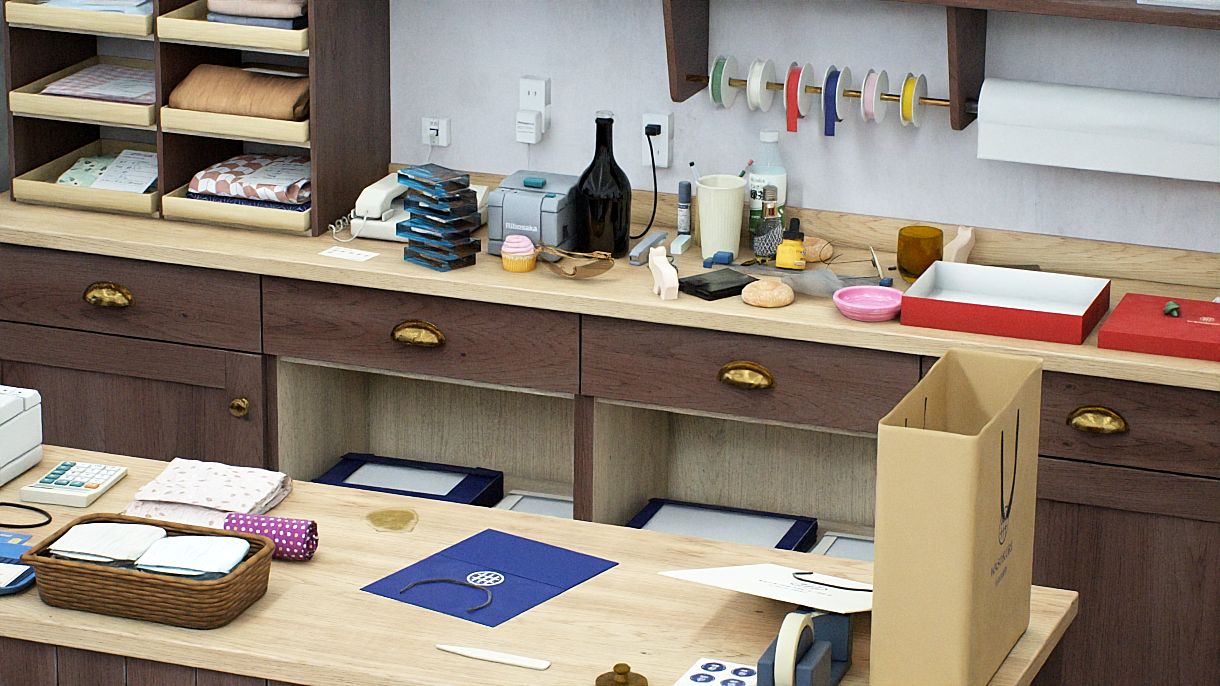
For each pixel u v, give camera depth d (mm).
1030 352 5650
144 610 4494
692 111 6249
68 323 6297
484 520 4871
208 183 6305
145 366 6266
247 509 4827
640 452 6261
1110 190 6021
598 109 6311
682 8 6044
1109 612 5763
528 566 4701
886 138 6136
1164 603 5725
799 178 6214
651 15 6225
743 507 6388
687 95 6122
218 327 6191
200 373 6231
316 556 4732
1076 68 5982
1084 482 5707
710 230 6087
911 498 4179
